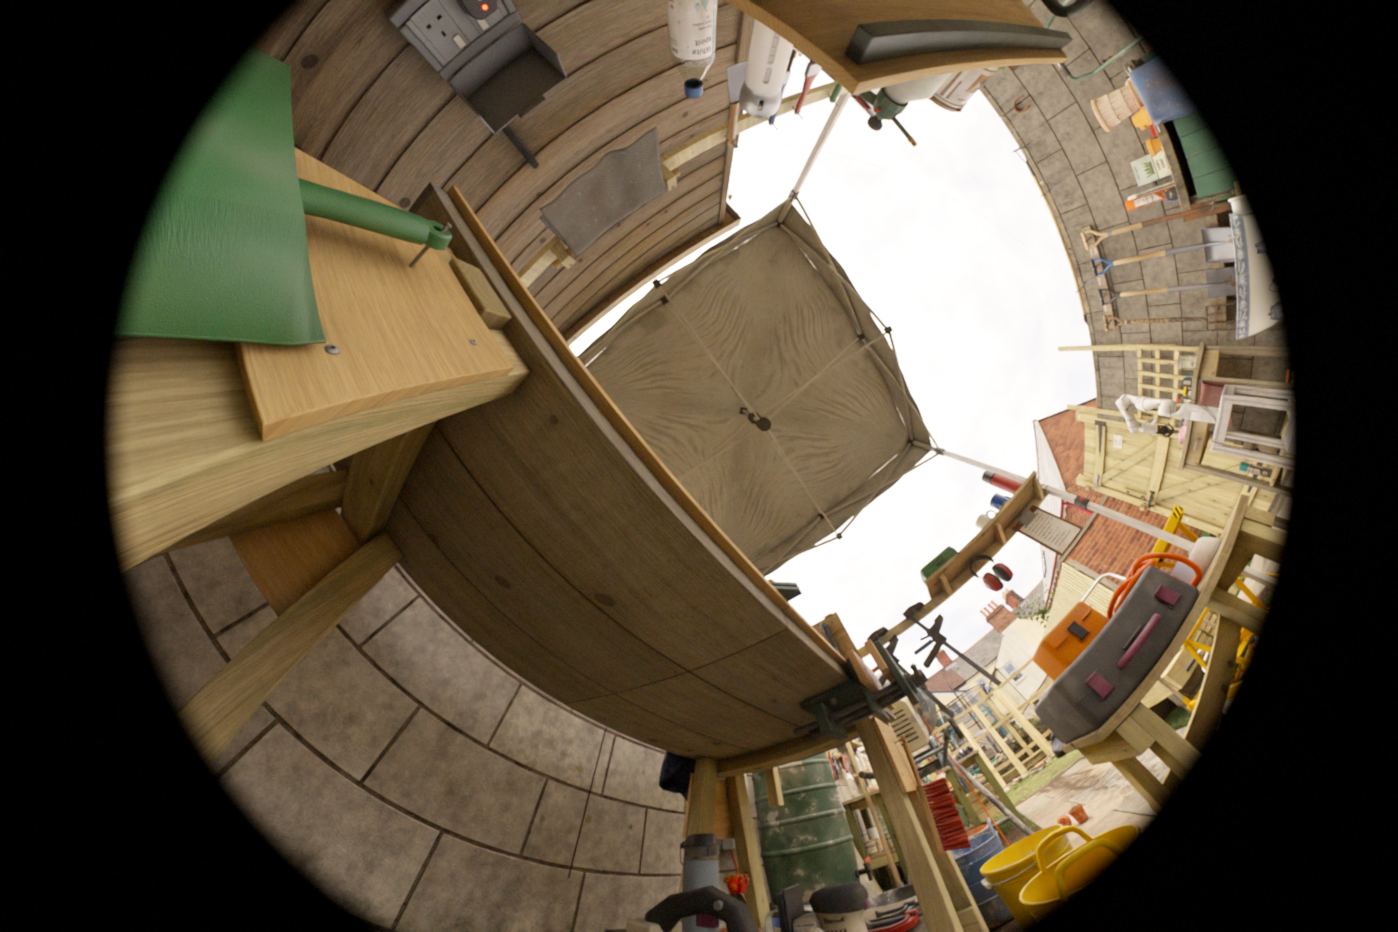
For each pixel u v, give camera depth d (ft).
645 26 0.704
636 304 4.093
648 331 5.135
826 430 6.201
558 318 3.916
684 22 0.439
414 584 1.559
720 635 1.134
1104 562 4.415
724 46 1.038
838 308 4.964
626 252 3.591
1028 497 2.343
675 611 1.090
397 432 0.373
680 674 1.231
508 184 1.391
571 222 1.396
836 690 1.292
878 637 2.700
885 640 2.663
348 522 0.873
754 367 6.140
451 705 1.133
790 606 1.251
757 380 6.333
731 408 6.717
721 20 0.782
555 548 1.012
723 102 1.683
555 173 1.596
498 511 0.977
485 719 1.258
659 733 1.491
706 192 3.231
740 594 1.065
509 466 0.926
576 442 0.904
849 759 4.827
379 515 0.904
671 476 1.071
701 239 4.468
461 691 1.286
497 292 0.771
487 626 1.182
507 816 0.709
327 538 0.719
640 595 1.066
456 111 0.648
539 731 1.522
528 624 1.150
